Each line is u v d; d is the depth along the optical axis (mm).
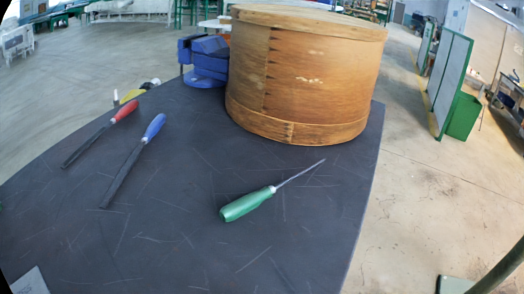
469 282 1072
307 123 571
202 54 796
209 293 301
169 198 430
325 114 562
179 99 738
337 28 454
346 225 421
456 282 1089
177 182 464
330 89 530
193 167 504
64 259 281
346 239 397
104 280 278
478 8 4181
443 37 3108
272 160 548
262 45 514
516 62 4149
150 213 396
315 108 551
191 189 455
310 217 431
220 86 836
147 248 341
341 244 388
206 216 410
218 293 303
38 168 421
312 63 498
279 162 545
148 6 6045
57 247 293
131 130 585
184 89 798
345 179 520
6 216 293
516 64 4173
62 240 307
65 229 326
